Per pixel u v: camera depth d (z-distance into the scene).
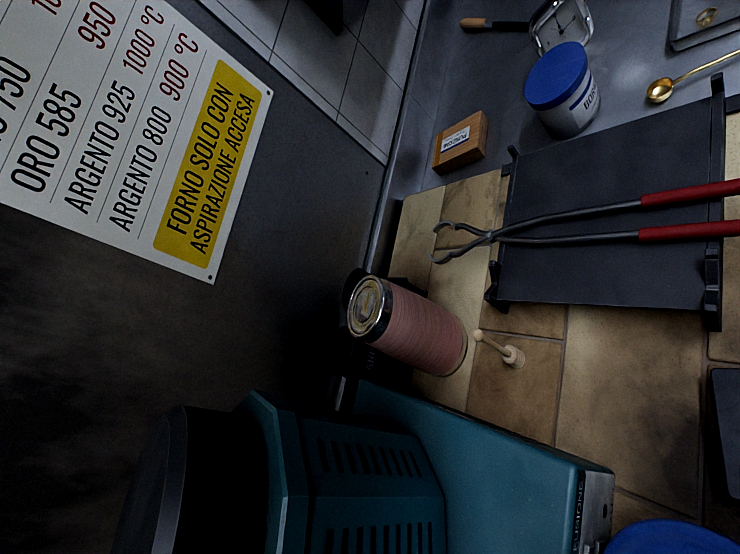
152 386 0.445
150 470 0.214
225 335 0.506
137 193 0.432
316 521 0.210
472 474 0.294
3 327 0.357
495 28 0.725
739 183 0.268
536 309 0.416
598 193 0.362
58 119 0.383
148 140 0.440
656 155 0.330
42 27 0.375
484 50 0.732
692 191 0.290
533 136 0.569
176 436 0.203
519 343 0.421
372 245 0.683
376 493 0.250
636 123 0.352
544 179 0.418
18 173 0.363
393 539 0.249
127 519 0.223
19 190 0.363
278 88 0.562
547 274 0.381
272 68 0.559
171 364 0.460
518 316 0.432
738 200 0.301
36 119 0.372
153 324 0.446
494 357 0.441
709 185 0.282
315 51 0.606
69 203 0.389
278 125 0.562
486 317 0.468
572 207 0.380
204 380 0.487
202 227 0.483
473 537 0.278
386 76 0.722
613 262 0.332
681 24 0.434
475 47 0.760
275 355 0.559
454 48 0.823
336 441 0.261
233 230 0.514
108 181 0.413
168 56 0.455
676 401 0.295
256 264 0.537
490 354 0.447
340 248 0.646
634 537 0.225
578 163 0.389
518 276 0.408
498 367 0.433
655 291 0.300
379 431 0.307
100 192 0.408
